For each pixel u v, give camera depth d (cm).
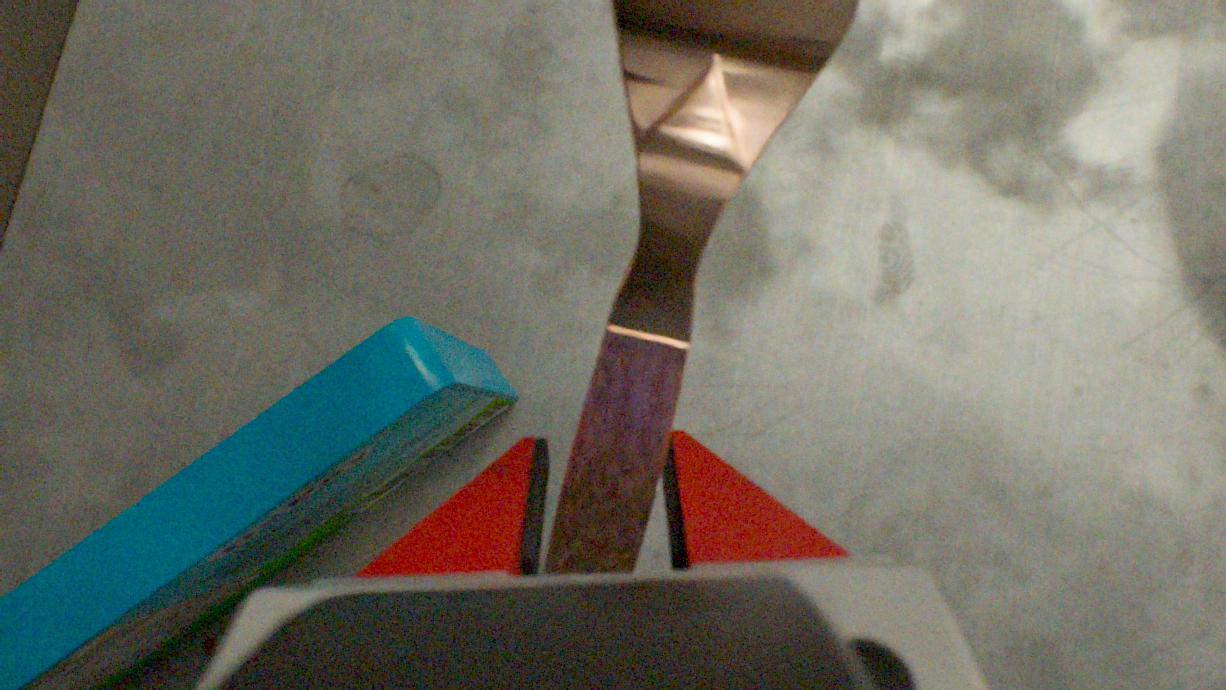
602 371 8.1
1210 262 20.4
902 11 22.2
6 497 21.9
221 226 22.7
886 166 21.5
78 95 23.8
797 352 20.9
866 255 21.2
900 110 21.7
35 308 22.8
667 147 7.2
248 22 23.8
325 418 13.6
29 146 25.7
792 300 21.1
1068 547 19.6
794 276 21.2
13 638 13.4
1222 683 18.8
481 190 22.3
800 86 7.2
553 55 22.8
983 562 19.7
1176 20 21.5
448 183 22.4
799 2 6.8
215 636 20.9
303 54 23.4
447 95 22.9
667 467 10.4
